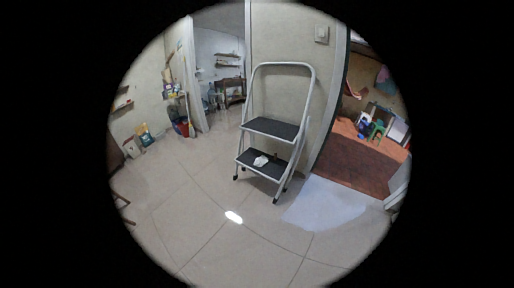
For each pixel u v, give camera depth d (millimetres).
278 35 361
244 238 517
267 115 758
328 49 290
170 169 965
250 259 403
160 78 1228
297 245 460
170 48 850
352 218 516
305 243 462
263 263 381
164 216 536
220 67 2351
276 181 579
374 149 1248
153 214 514
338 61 299
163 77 1169
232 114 2382
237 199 755
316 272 281
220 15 889
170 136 1640
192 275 248
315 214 620
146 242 297
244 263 379
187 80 1075
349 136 1595
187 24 490
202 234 504
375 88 1594
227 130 1693
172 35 644
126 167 878
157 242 344
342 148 1275
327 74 380
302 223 581
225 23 1244
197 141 1442
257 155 759
